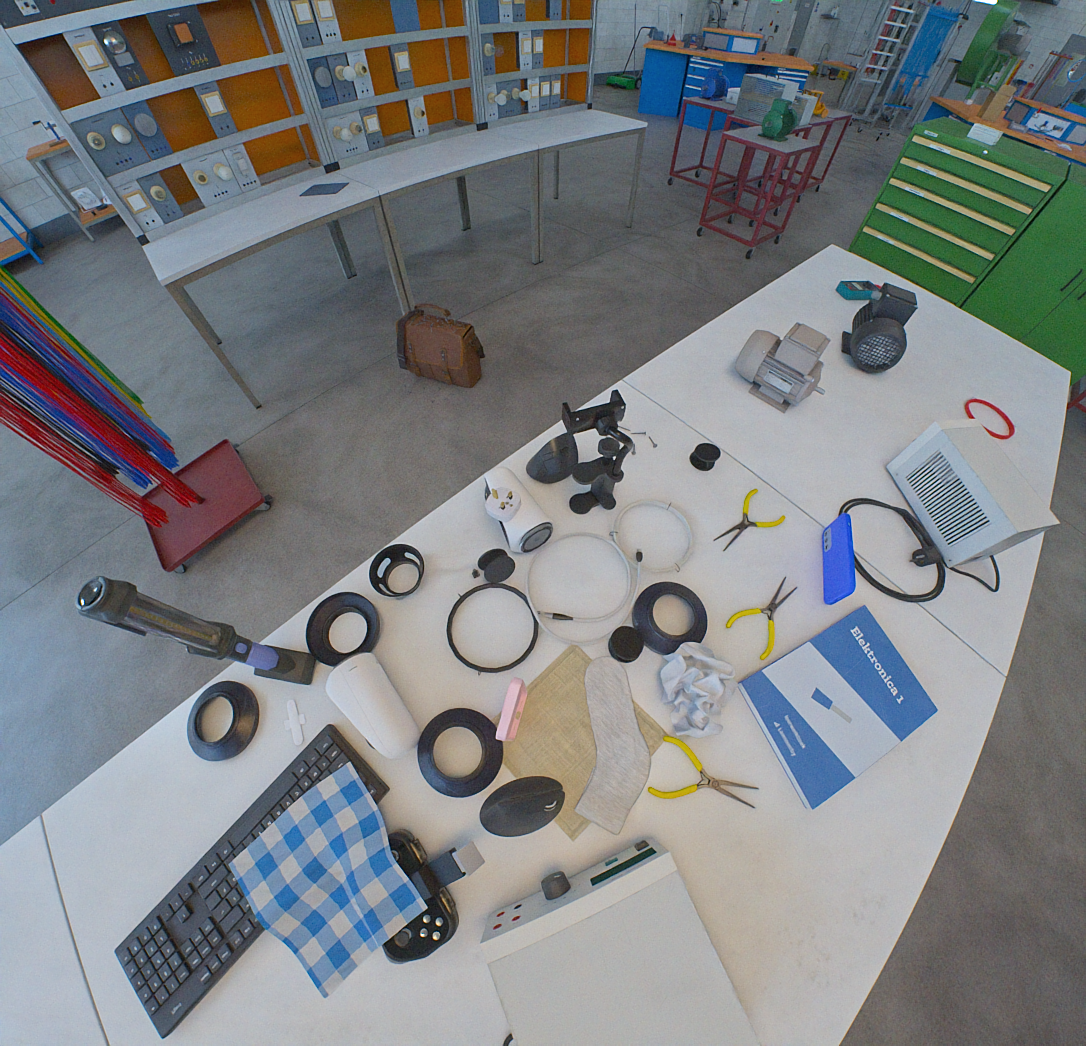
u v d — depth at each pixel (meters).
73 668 1.256
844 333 1.069
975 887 0.939
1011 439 0.885
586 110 2.526
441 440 1.821
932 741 0.541
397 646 0.629
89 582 0.308
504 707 0.446
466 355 1.814
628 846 0.490
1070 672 1.257
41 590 1.413
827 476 0.807
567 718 0.578
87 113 1.104
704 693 0.546
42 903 0.406
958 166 1.628
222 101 1.357
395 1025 0.379
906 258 2.057
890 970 0.855
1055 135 3.206
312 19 1.355
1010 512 0.574
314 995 0.390
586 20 2.073
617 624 0.651
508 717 0.441
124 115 1.291
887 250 2.107
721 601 0.670
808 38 9.521
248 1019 0.370
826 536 0.714
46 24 0.897
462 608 0.663
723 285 2.567
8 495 1.675
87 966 0.377
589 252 2.757
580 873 0.466
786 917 0.437
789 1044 0.364
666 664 0.618
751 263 2.765
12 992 0.348
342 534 1.576
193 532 1.484
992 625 0.634
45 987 0.358
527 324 2.272
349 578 0.686
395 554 0.682
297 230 1.539
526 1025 0.328
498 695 0.595
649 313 2.351
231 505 1.552
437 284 2.524
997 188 1.566
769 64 4.266
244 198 1.658
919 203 1.846
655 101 5.265
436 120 2.184
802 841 0.484
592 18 2.087
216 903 0.417
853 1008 0.378
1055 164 1.518
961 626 0.635
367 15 1.600
